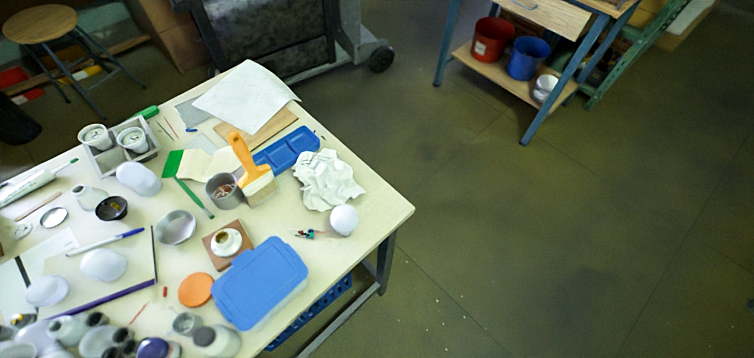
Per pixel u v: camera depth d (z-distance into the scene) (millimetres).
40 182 784
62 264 687
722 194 1701
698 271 1486
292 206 778
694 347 1323
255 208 774
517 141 1868
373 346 1304
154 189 780
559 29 1344
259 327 638
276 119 914
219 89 979
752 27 2465
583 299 1411
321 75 2133
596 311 1386
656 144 1871
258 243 729
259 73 1019
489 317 1367
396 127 1908
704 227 1601
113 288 663
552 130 1915
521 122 1945
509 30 1890
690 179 1747
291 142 874
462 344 1312
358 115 1953
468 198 1667
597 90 1891
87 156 846
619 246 1542
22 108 1941
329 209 776
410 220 1598
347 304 1387
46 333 598
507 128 1918
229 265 693
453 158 1797
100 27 2147
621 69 1741
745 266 1503
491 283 1442
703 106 2033
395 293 1414
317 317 1358
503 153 1821
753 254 1534
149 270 683
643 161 1806
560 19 1319
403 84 2100
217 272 693
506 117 1964
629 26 1655
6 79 1956
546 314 1376
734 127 1945
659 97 2072
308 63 1904
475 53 1939
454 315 1370
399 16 2496
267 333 632
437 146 1839
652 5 1603
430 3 2597
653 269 1486
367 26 2422
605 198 1678
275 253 635
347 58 2023
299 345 1301
